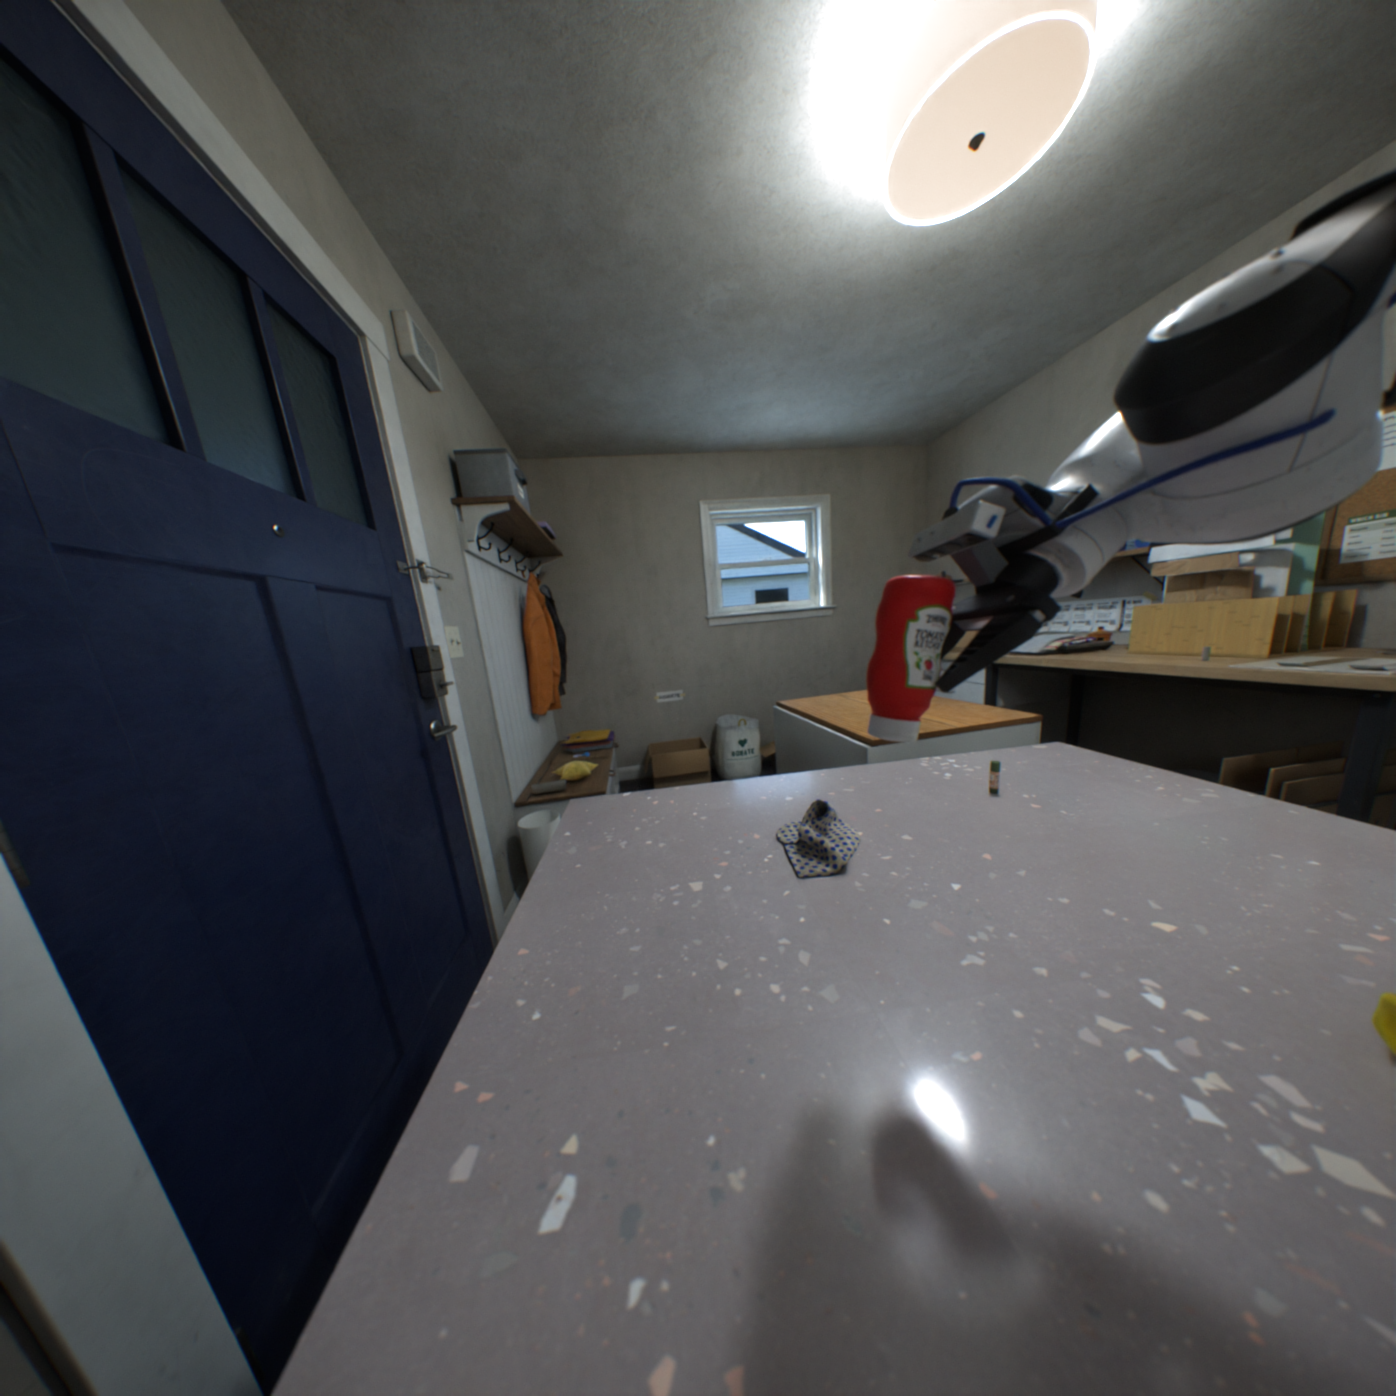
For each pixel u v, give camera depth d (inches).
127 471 20.73
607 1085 13.54
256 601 27.52
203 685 23.53
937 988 15.92
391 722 40.74
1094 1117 11.56
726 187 45.72
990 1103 12.10
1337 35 37.52
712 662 125.33
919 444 121.39
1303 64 39.42
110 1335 16.17
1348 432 9.57
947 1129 11.59
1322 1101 11.46
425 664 45.40
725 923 20.47
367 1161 30.73
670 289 58.61
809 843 25.42
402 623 44.05
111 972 17.92
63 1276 15.16
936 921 19.34
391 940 36.33
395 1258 10.07
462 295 56.48
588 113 38.21
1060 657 68.82
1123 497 11.66
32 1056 15.05
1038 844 24.69
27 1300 14.41
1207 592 56.63
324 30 31.76
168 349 23.47
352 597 37.17
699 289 59.07
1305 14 35.92
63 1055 15.81
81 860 17.40
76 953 16.93
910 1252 9.43
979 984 15.93
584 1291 9.29
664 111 38.57
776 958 18.05
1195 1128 11.13
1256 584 53.57
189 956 20.90
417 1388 8.26
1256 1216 9.49
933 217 42.86
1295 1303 8.31
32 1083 14.98
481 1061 14.71
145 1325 17.19
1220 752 67.56
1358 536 52.35
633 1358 8.37
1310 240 8.80
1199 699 69.33
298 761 29.33
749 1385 7.96
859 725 54.39
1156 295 68.66
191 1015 20.68
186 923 20.94
